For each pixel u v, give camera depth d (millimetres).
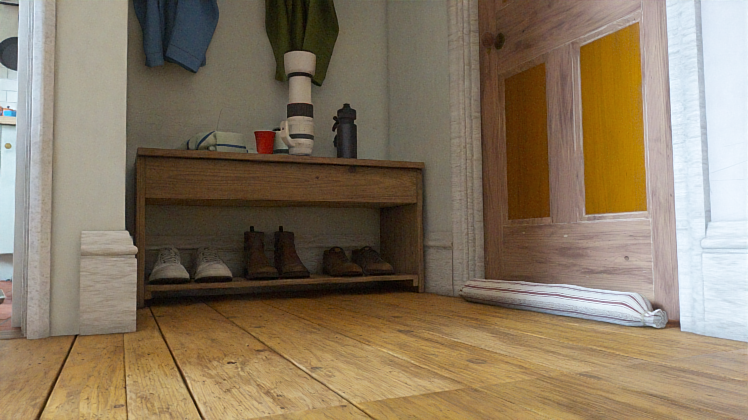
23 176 1286
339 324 1298
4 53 3594
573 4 1524
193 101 2117
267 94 2236
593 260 1449
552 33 1597
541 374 792
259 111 2218
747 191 1042
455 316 1411
